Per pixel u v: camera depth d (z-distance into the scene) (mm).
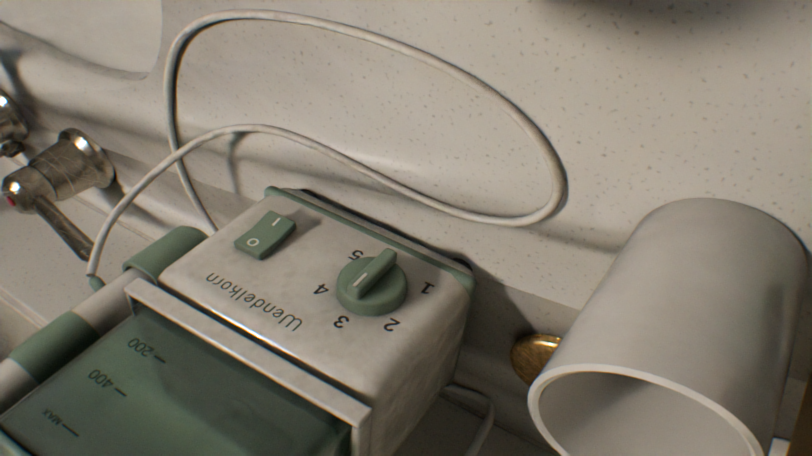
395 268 300
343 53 289
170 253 326
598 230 276
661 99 227
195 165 407
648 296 197
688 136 231
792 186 222
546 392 207
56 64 453
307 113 325
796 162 216
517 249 307
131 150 437
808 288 241
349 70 294
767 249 215
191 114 376
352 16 275
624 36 221
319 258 313
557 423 213
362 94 298
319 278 303
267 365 264
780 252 218
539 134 258
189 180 418
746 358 178
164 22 340
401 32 267
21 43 474
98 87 419
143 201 472
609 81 233
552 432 210
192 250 313
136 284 290
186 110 376
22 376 267
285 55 309
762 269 207
